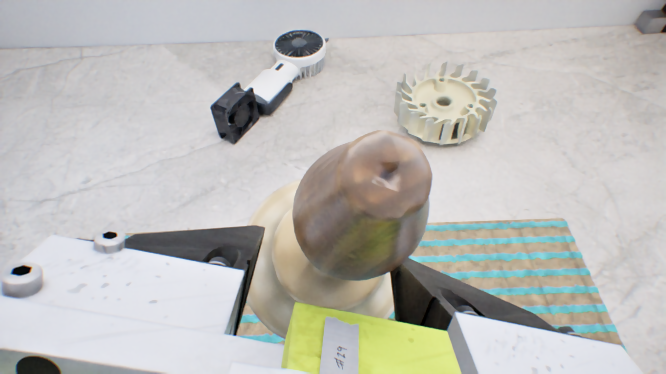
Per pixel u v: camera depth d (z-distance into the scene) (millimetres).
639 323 418
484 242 474
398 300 149
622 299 433
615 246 471
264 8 696
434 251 468
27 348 67
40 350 67
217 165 561
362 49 718
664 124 587
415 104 567
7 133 609
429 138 560
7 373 68
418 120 551
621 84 642
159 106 639
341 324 72
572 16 724
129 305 80
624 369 97
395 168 56
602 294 437
